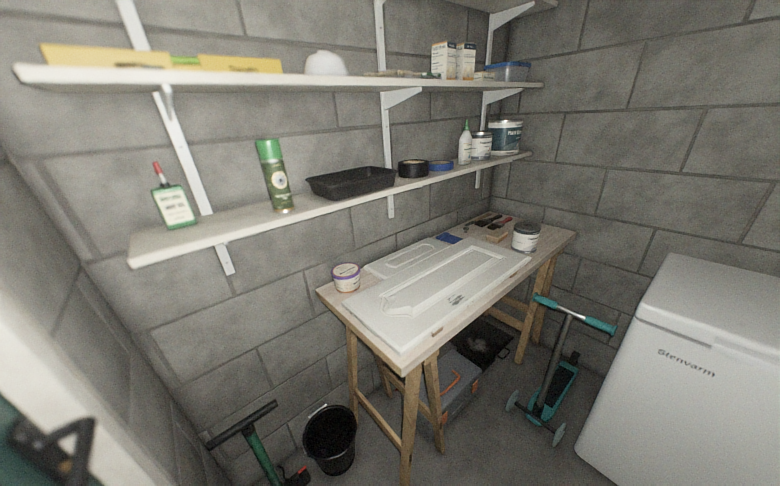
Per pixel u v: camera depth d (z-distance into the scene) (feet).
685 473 2.816
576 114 3.964
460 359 4.800
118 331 2.093
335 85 2.151
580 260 4.611
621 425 3.159
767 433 2.244
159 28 1.888
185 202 2.054
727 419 2.409
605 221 4.141
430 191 4.260
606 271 4.360
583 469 3.746
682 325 2.415
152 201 2.144
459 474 3.772
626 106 3.546
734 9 2.712
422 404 3.767
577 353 5.104
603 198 4.059
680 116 3.217
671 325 2.475
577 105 3.920
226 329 2.850
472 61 3.182
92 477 1.450
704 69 2.971
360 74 2.915
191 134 2.169
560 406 4.539
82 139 1.813
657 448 2.942
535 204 4.866
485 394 4.800
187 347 2.657
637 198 3.764
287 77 1.879
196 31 2.011
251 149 2.472
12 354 1.119
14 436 1.081
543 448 4.000
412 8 3.066
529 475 3.719
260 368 3.266
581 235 4.457
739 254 3.232
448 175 3.341
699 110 3.095
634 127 3.547
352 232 3.530
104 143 1.882
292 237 3.001
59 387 1.246
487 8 3.608
